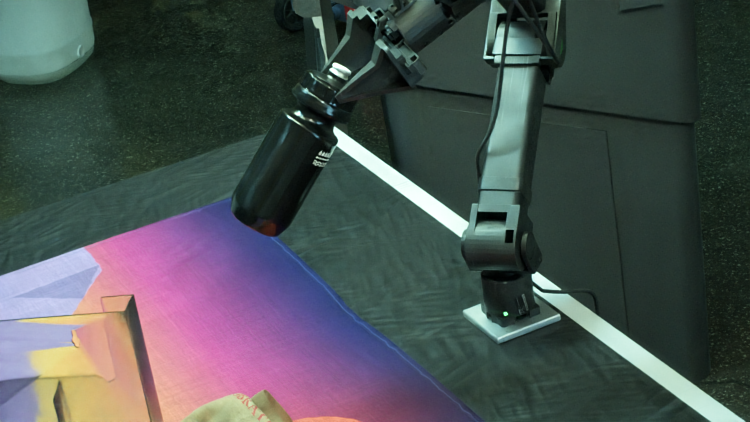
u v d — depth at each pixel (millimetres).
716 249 3971
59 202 2792
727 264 3906
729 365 3558
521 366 2183
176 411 2205
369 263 2470
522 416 2088
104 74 5451
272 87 5166
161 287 2494
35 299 2518
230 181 2768
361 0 3143
